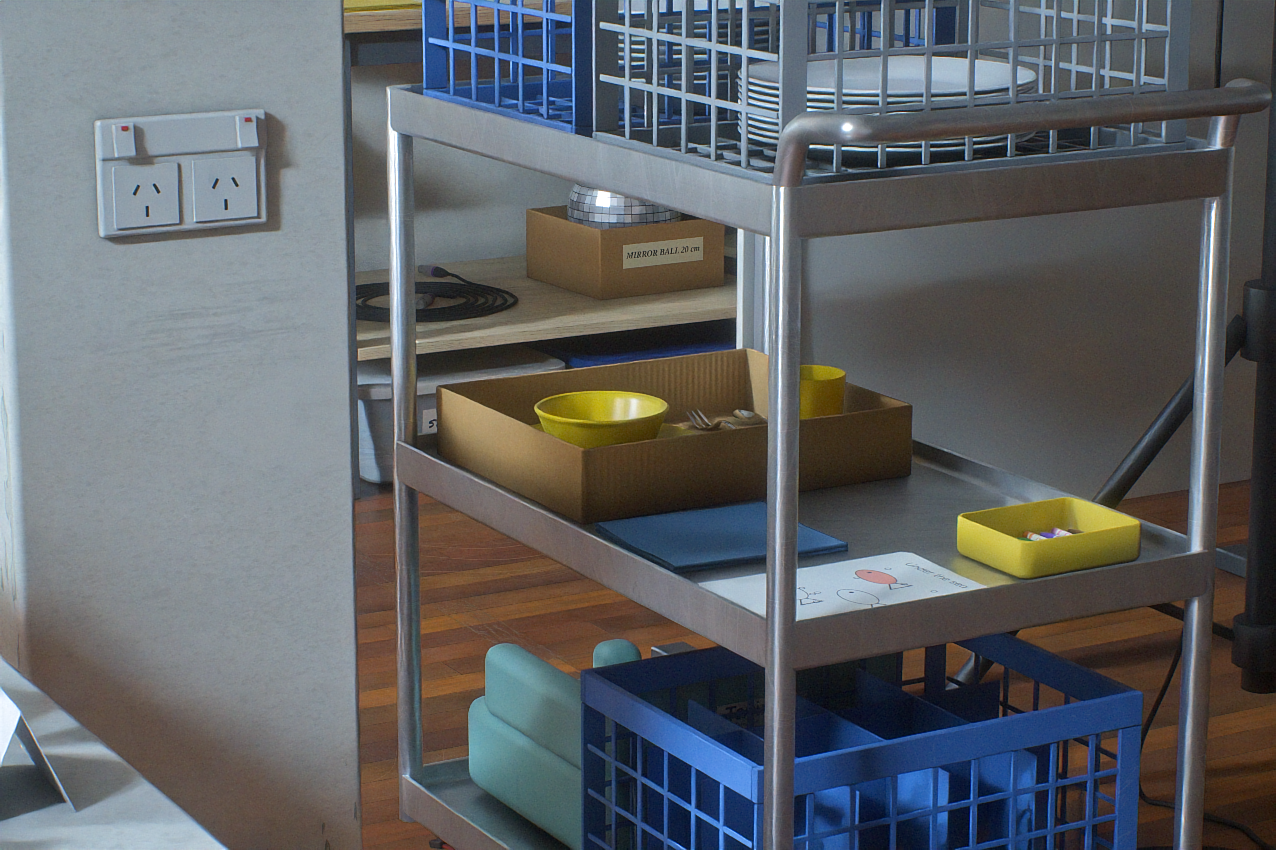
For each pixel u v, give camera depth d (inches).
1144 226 151.87
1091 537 100.44
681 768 104.02
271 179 77.79
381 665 153.46
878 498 109.96
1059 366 150.98
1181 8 97.16
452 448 114.89
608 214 199.91
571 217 202.11
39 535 76.60
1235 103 93.48
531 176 214.75
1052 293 149.80
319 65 77.81
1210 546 100.44
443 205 211.71
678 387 121.01
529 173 214.62
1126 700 103.37
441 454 115.81
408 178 112.86
